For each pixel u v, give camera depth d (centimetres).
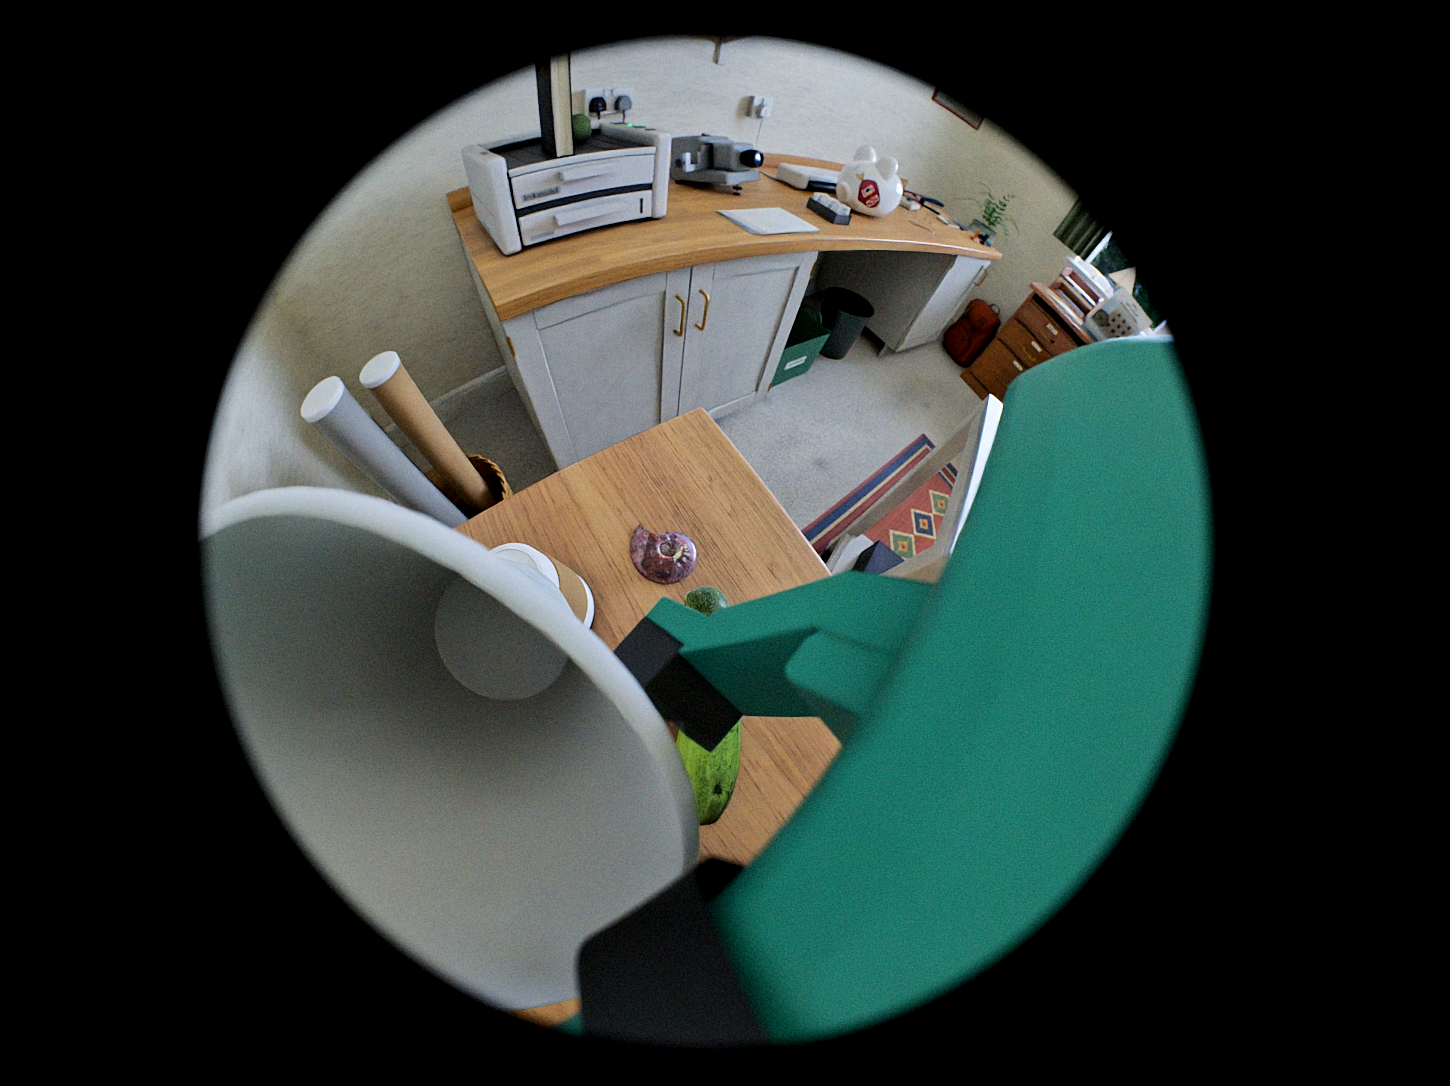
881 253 132.6
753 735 25.2
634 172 48.5
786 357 131.0
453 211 61.7
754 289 79.3
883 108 79.8
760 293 81.6
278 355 46.0
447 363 103.8
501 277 48.6
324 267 48.5
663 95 59.5
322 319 59.0
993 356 153.2
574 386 76.1
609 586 28.1
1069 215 93.4
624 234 57.5
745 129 79.8
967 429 54.6
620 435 102.5
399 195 48.5
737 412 139.8
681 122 70.4
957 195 145.3
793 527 32.2
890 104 77.9
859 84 67.4
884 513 85.3
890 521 129.9
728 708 5.1
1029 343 130.9
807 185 84.4
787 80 63.4
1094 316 99.6
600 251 53.9
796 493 128.9
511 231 46.8
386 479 46.4
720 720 5.1
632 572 28.8
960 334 169.4
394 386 42.8
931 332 163.3
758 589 29.6
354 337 71.4
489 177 35.7
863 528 94.9
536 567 17.3
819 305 181.9
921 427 153.9
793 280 82.6
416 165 44.6
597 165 43.1
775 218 68.8
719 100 66.4
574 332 63.5
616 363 77.6
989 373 160.8
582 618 23.1
